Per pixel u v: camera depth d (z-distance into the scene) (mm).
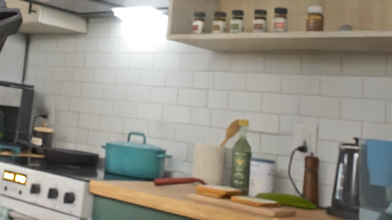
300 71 2327
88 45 3206
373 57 2141
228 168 2471
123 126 2922
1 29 461
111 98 3014
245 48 2443
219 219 1749
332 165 2173
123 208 2040
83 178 2183
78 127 3143
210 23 2612
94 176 2303
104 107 3037
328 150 2193
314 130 2239
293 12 2384
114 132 2956
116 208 2062
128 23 3028
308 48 2250
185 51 2740
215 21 2374
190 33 2521
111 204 2081
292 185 2264
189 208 1828
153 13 2859
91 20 3226
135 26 2990
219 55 2605
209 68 2630
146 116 2831
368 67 2147
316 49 2252
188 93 2684
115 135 2948
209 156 2373
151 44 2893
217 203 1844
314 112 2257
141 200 1964
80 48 3247
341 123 2178
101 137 3012
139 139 2835
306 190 2129
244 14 2543
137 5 2768
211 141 2553
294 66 2349
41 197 2279
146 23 2941
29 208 2310
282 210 1752
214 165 2367
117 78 3010
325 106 2231
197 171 2387
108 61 3078
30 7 3035
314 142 2231
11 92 3165
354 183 1889
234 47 2451
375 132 2089
